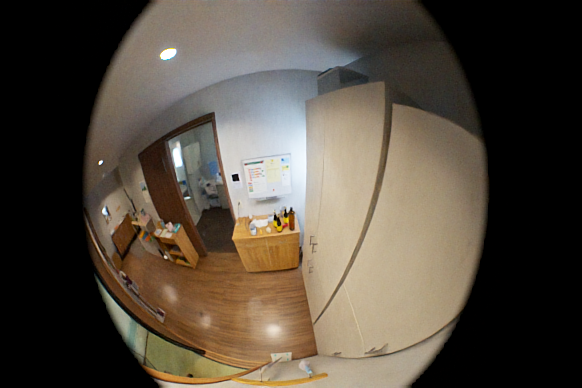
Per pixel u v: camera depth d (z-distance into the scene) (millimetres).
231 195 1582
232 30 327
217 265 1872
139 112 434
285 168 1509
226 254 2090
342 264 490
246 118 1226
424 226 118
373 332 192
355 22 243
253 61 767
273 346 914
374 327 197
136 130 682
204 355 579
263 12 256
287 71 1061
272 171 1505
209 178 3302
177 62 332
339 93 390
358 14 183
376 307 221
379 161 257
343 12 209
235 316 1205
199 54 398
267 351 853
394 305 153
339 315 463
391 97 186
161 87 436
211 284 1550
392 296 171
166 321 676
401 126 162
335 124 475
